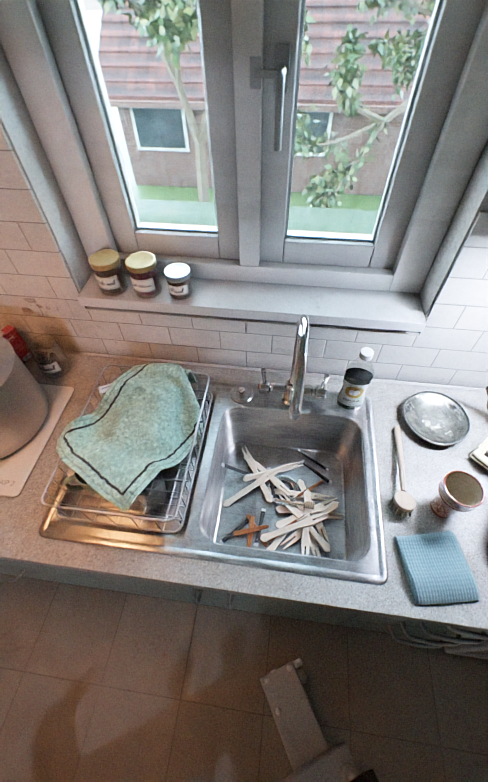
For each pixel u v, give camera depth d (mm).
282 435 1131
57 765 1241
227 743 1267
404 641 1123
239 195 820
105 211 928
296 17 608
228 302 951
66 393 1087
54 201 852
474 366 1012
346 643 1435
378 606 746
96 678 1381
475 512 858
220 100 712
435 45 612
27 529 852
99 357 1182
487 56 592
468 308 865
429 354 999
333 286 977
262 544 996
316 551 975
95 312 1041
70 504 890
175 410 964
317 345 1028
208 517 936
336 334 986
